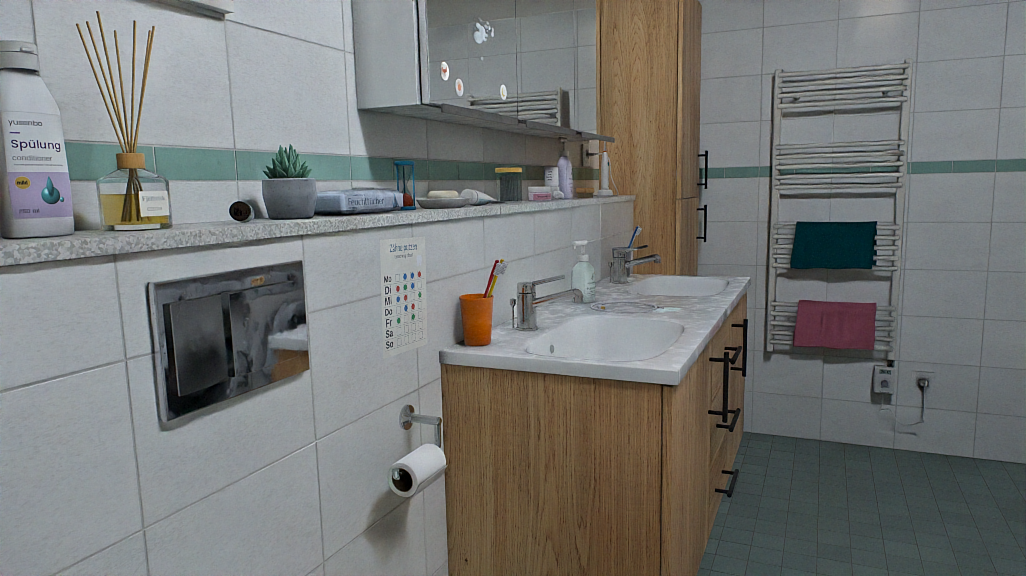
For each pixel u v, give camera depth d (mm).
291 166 1087
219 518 904
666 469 1256
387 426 1251
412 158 1604
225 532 914
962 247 2869
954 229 2871
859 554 2222
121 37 933
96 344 741
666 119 2773
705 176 3119
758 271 3205
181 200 1031
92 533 745
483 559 1442
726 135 3177
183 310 818
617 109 2846
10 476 666
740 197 3191
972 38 2755
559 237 2027
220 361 871
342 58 1358
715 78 3163
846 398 3131
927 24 2808
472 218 1521
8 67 721
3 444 659
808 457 3011
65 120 869
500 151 2031
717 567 2166
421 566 1380
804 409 3210
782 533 2366
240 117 1128
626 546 1308
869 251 2912
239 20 1118
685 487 1395
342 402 1130
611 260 2535
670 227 2827
